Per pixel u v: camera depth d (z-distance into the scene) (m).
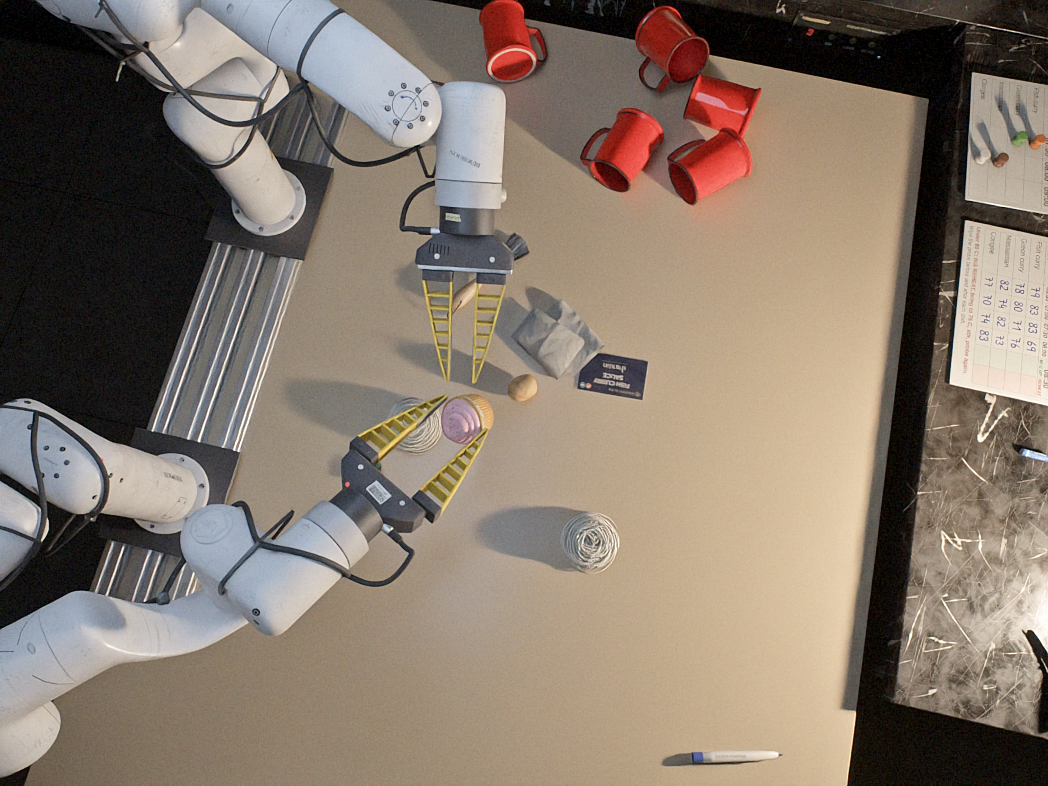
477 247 0.883
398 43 1.467
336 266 1.356
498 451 1.275
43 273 2.153
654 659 1.195
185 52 0.958
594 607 1.214
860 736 1.857
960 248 1.324
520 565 1.230
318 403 1.295
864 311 1.334
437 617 1.211
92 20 0.765
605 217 1.378
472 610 1.214
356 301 1.340
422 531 1.244
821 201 1.385
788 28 1.554
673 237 1.368
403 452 1.275
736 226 1.374
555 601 1.217
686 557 1.233
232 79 1.049
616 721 1.173
